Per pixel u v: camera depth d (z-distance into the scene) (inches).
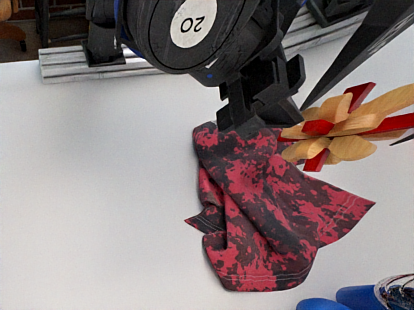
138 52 8.64
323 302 13.75
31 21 76.25
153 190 17.85
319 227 16.62
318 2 22.93
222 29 6.67
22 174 18.03
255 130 8.58
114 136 19.56
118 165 18.56
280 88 8.70
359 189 18.27
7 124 19.69
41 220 16.73
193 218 16.96
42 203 17.21
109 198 17.51
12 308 14.61
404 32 23.25
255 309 14.99
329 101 11.79
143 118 20.33
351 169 18.89
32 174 18.06
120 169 18.44
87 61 20.65
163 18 6.47
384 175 18.67
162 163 18.74
